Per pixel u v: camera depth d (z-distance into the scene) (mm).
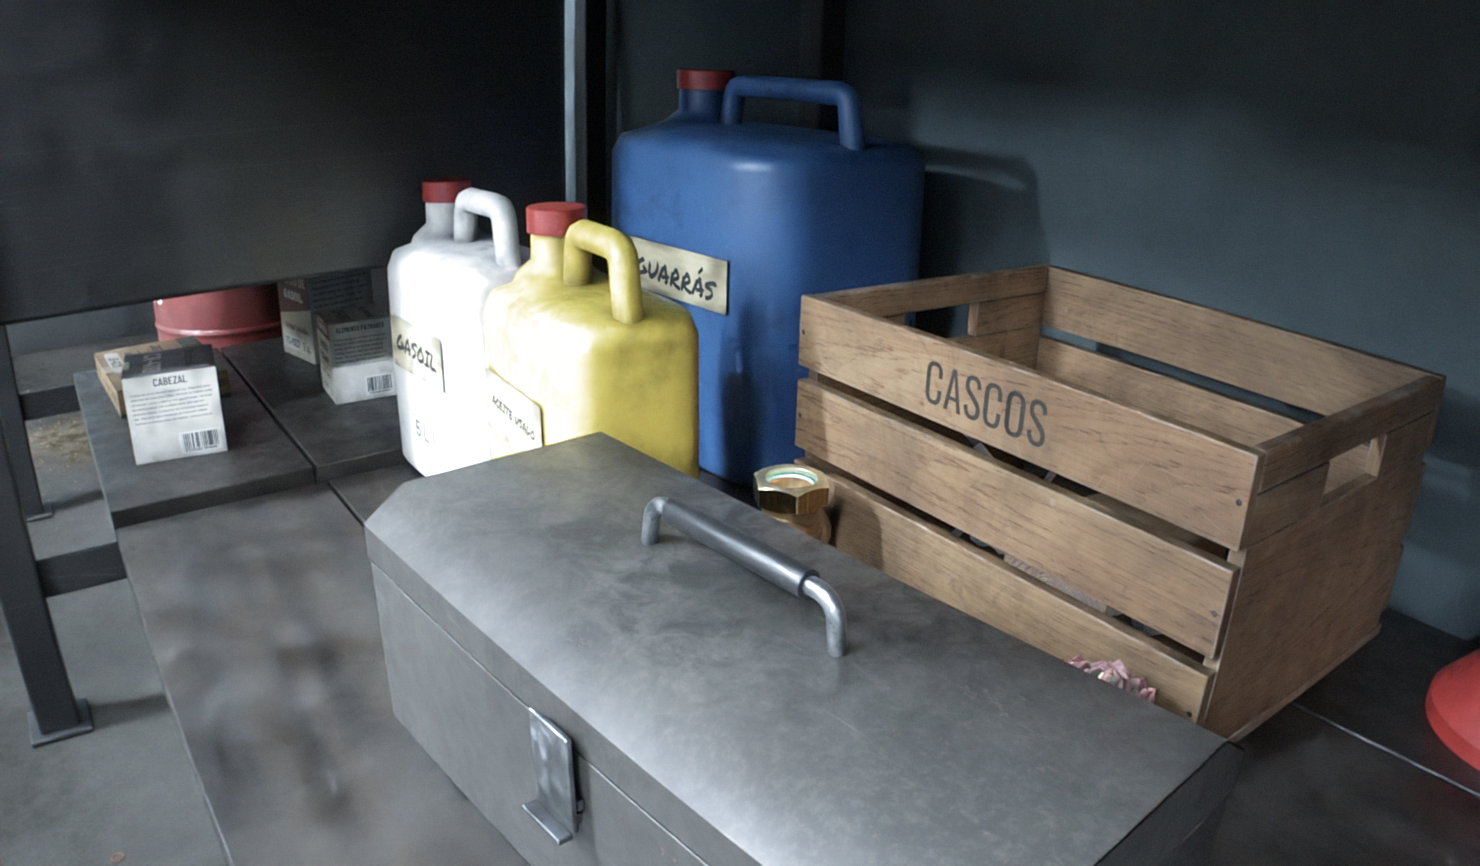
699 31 1496
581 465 655
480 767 556
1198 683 592
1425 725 664
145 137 839
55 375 1916
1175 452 579
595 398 734
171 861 764
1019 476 682
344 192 972
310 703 664
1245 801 598
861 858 352
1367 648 762
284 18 882
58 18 763
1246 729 656
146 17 807
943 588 762
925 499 760
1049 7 1025
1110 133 1004
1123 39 967
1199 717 598
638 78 1646
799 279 947
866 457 806
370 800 580
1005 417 681
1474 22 708
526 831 529
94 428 1111
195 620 748
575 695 455
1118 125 995
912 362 744
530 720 467
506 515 584
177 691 662
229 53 862
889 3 1196
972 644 474
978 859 343
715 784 396
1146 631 750
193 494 963
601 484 629
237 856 525
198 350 1082
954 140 1166
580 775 461
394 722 652
